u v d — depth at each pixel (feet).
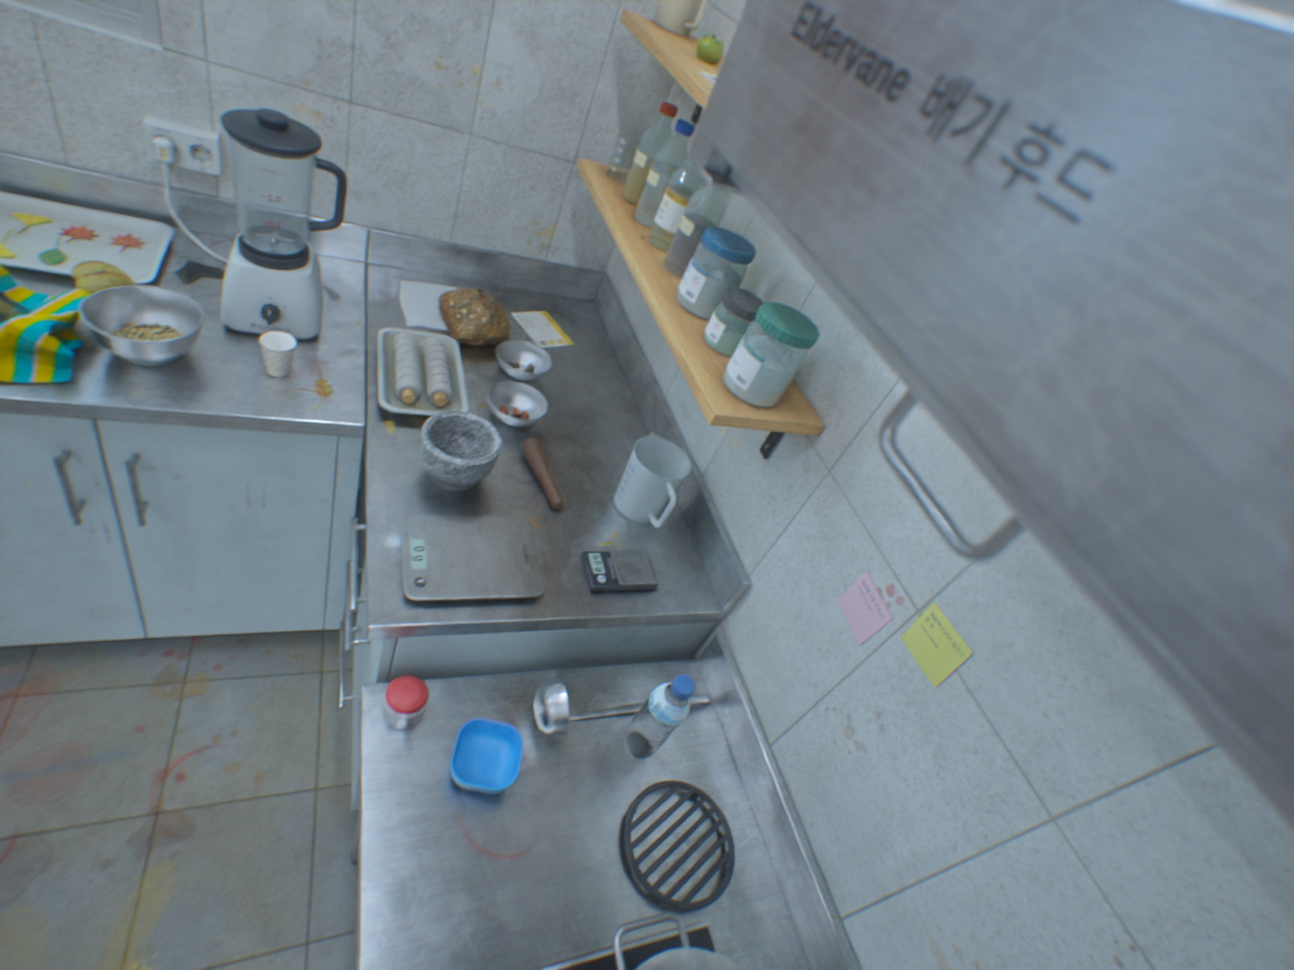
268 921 4.383
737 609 3.916
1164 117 0.562
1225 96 0.527
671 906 3.048
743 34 1.157
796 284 3.576
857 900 2.957
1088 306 0.606
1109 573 0.578
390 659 3.377
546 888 2.965
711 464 4.260
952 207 0.745
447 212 5.247
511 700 3.546
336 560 4.972
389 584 3.303
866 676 2.977
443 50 4.450
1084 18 0.627
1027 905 2.278
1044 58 0.659
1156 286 0.558
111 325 3.754
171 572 4.603
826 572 3.249
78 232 4.345
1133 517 0.564
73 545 4.203
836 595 3.178
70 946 4.024
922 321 0.775
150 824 4.534
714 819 3.464
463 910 2.800
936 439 2.707
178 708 5.083
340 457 4.261
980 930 2.427
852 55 0.906
